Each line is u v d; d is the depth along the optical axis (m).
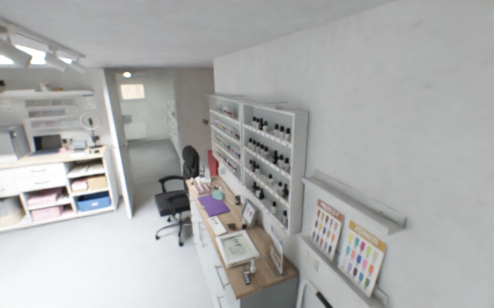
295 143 1.020
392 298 0.745
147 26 0.853
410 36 0.594
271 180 1.335
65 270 2.404
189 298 2.072
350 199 0.824
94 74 3.366
